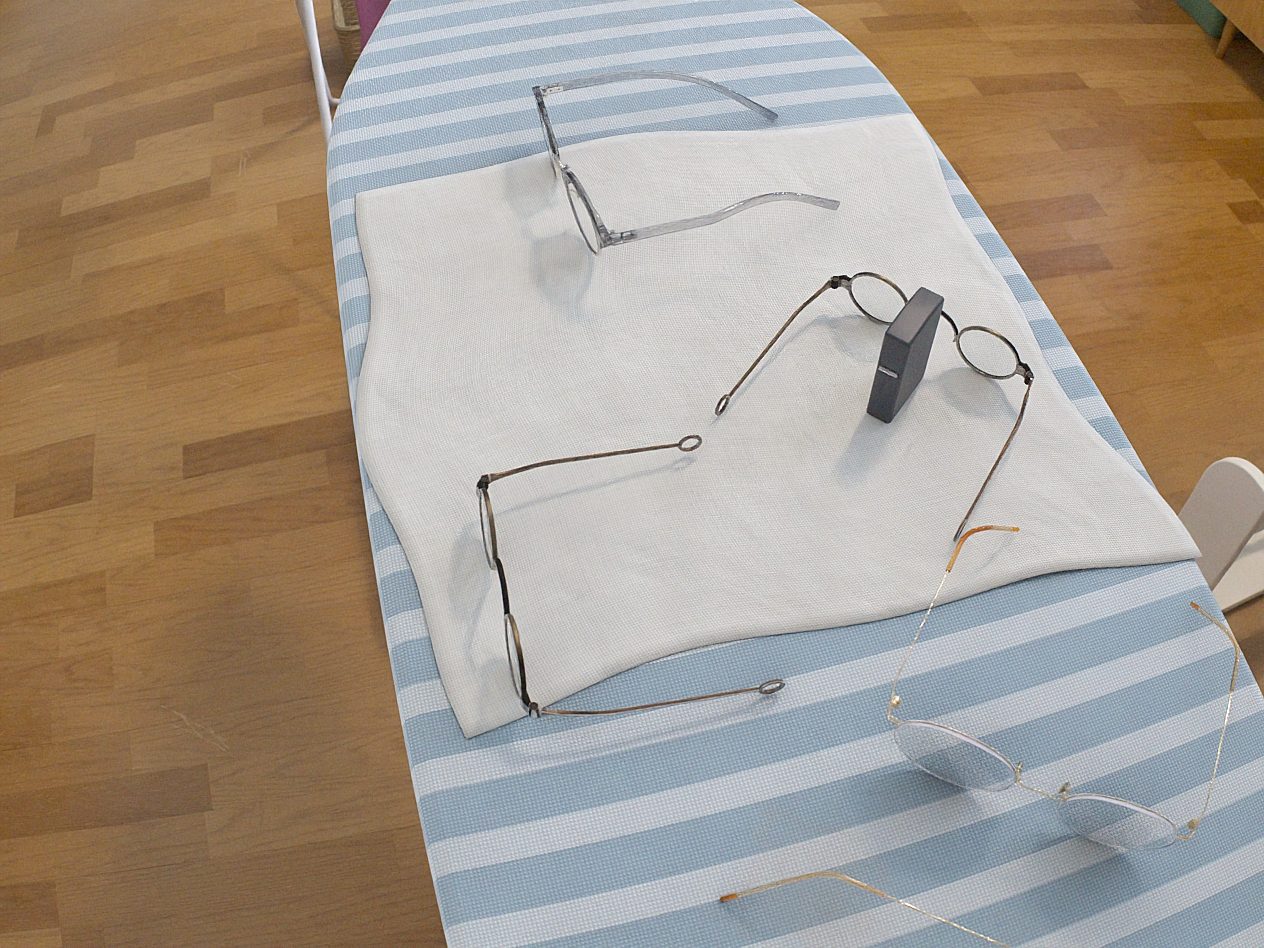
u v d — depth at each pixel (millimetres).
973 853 409
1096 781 424
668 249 601
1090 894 395
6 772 1330
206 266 1893
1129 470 515
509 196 627
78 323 1820
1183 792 418
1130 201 2008
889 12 2386
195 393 1720
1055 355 559
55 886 1240
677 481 512
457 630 468
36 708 1390
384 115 678
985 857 407
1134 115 2187
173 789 1333
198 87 2238
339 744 1379
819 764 433
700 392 543
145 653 1448
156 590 1507
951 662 458
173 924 1225
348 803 1332
